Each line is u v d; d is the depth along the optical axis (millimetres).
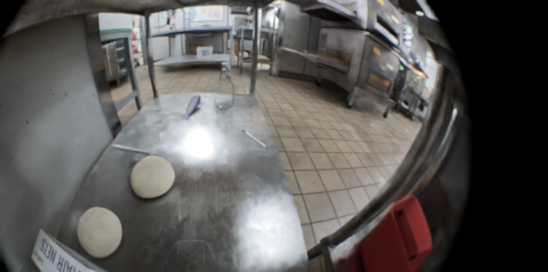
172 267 246
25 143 161
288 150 925
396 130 1332
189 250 280
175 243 290
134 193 384
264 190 409
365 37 915
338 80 1673
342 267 242
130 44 960
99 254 210
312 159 861
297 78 2491
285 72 2441
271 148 549
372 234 232
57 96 279
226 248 288
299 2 1267
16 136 122
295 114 1330
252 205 373
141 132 625
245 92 1727
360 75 1218
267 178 442
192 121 692
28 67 114
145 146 549
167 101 891
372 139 1076
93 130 500
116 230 263
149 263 245
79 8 195
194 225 328
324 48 1807
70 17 192
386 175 711
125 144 558
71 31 235
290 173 777
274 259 263
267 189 411
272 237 304
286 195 393
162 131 629
